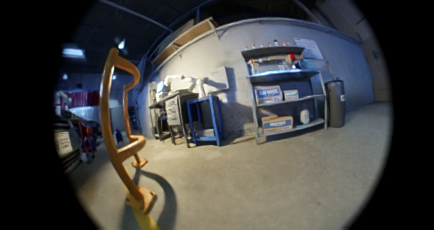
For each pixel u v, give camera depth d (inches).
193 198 13.40
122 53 75.76
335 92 16.08
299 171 13.71
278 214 4.81
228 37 57.48
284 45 36.46
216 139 49.36
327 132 20.29
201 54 68.25
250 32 49.95
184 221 5.26
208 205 11.37
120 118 156.61
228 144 50.96
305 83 40.16
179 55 74.37
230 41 57.42
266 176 18.58
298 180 10.91
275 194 10.70
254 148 39.21
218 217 7.66
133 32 51.41
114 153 5.45
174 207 8.66
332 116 20.33
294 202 5.55
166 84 59.29
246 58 55.11
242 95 59.24
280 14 77.39
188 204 10.91
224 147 47.49
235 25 53.07
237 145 47.23
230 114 63.57
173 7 53.76
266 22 41.75
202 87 55.03
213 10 85.44
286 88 47.22
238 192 15.28
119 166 5.38
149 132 89.09
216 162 32.85
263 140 45.62
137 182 11.58
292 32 34.34
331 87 18.48
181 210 8.34
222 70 58.83
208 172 26.19
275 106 51.55
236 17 120.37
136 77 18.70
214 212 9.16
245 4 74.02
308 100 40.57
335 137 12.68
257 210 7.99
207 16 110.07
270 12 82.84
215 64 64.23
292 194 7.98
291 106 46.96
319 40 21.20
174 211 7.36
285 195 8.88
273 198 9.76
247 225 4.67
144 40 99.01
